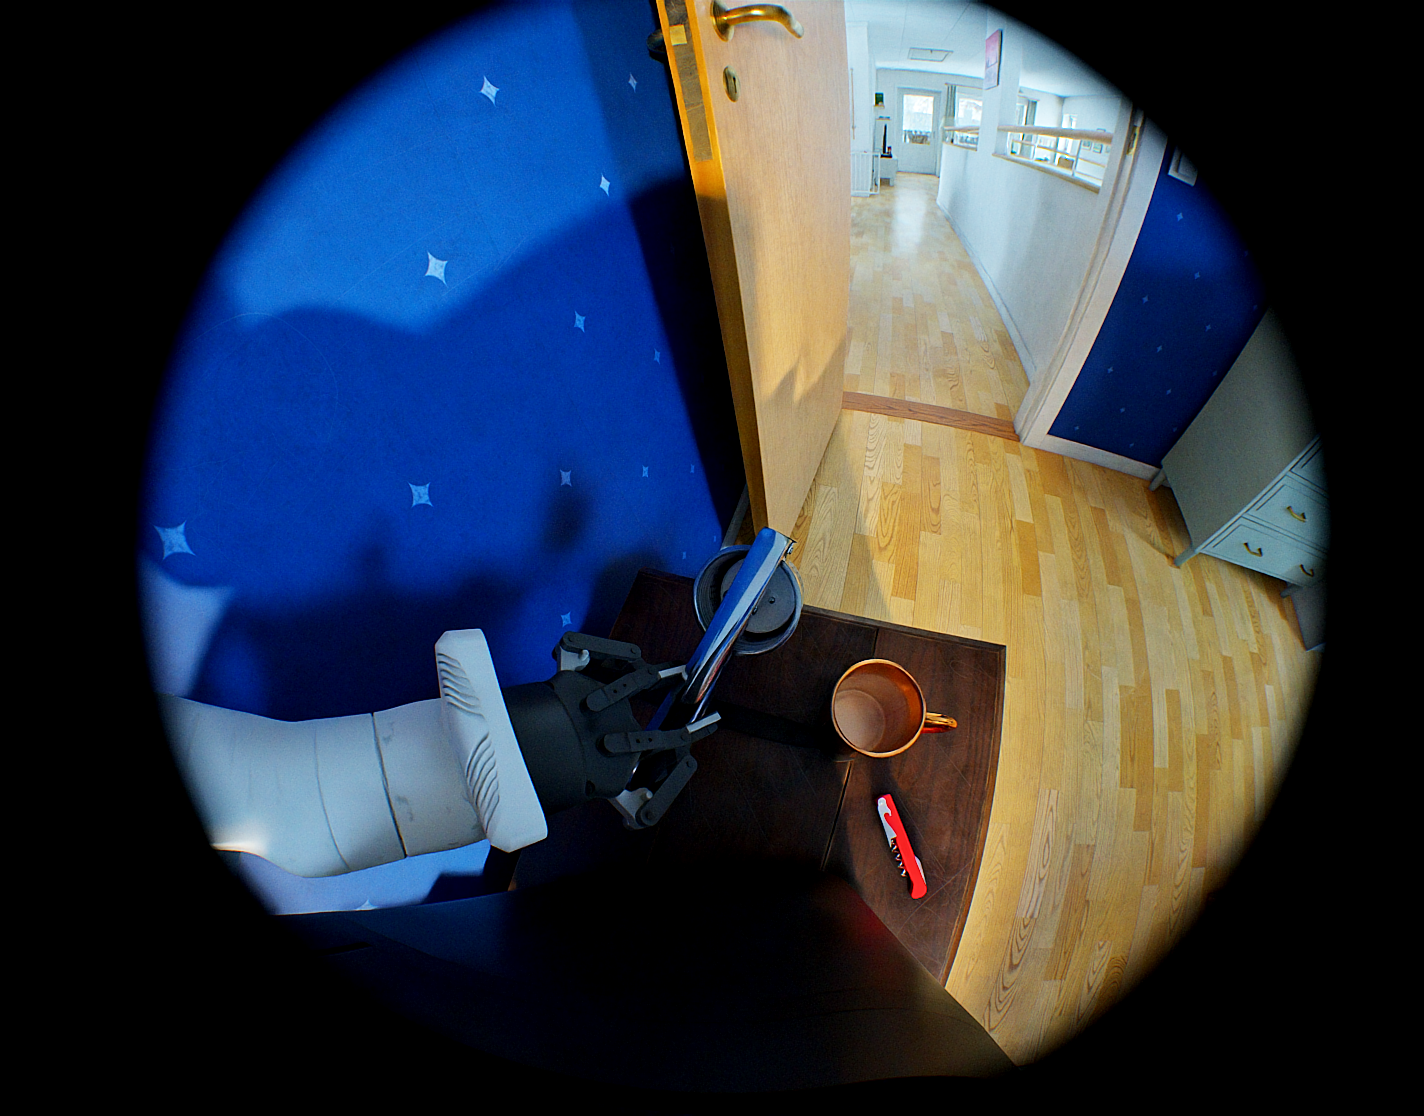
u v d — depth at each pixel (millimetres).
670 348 585
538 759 150
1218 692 597
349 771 91
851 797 346
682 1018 75
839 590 1013
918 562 1021
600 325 414
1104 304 681
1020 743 718
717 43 190
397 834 95
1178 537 885
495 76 152
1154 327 644
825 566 1058
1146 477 1025
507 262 265
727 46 201
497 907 186
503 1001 72
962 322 1724
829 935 136
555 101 217
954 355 1547
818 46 331
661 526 696
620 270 414
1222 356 555
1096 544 945
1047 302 1185
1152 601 805
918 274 2143
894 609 960
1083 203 761
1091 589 875
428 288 207
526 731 154
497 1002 71
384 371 198
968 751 347
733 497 1082
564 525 444
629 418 526
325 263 128
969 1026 56
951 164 2771
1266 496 468
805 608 475
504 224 244
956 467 1183
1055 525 1007
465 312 247
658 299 513
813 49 324
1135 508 981
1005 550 994
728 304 443
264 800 59
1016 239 1435
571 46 187
